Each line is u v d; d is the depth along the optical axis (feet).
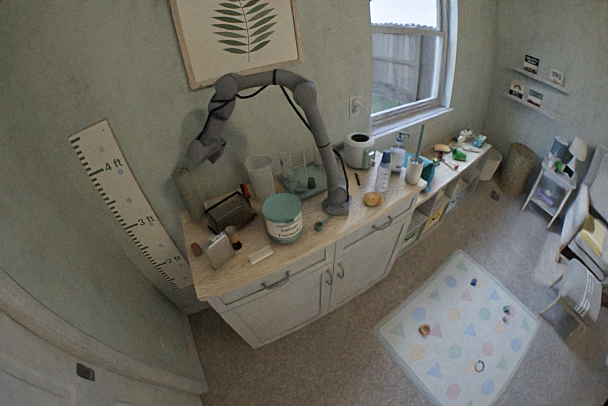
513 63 4.544
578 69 2.149
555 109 3.578
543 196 4.270
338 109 3.548
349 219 2.647
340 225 2.597
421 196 3.936
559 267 2.937
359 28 2.919
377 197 2.712
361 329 3.917
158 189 2.959
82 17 1.502
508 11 3.709
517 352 2.132
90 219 2.522
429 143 5.342
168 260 3.608
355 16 2.788
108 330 1.831
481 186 6.355
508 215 5.057
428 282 4.336
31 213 1.382
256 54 2.564
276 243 2.530
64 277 1.557
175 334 3.534
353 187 3.096
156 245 3.350
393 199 2.780
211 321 4.502
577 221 2.360
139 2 1.726
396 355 3.266
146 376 1.933
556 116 3.603
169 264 3.662
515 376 1.753
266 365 3.610
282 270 2.480
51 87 1.689
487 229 4.959
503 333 2.657
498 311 3.105
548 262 3.268
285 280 2.489
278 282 2.610
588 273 1.531
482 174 6.467
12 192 1.171
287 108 3.175
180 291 4.199
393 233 3.412
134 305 2.717
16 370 0.523
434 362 2.884
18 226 1.153
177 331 3.698
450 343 3.064
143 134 2.514
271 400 3.008
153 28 1.954
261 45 2.526
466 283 3.979
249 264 2.346
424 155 4.989
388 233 3.252
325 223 2.659
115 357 1.614
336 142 3.889
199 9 2.019
